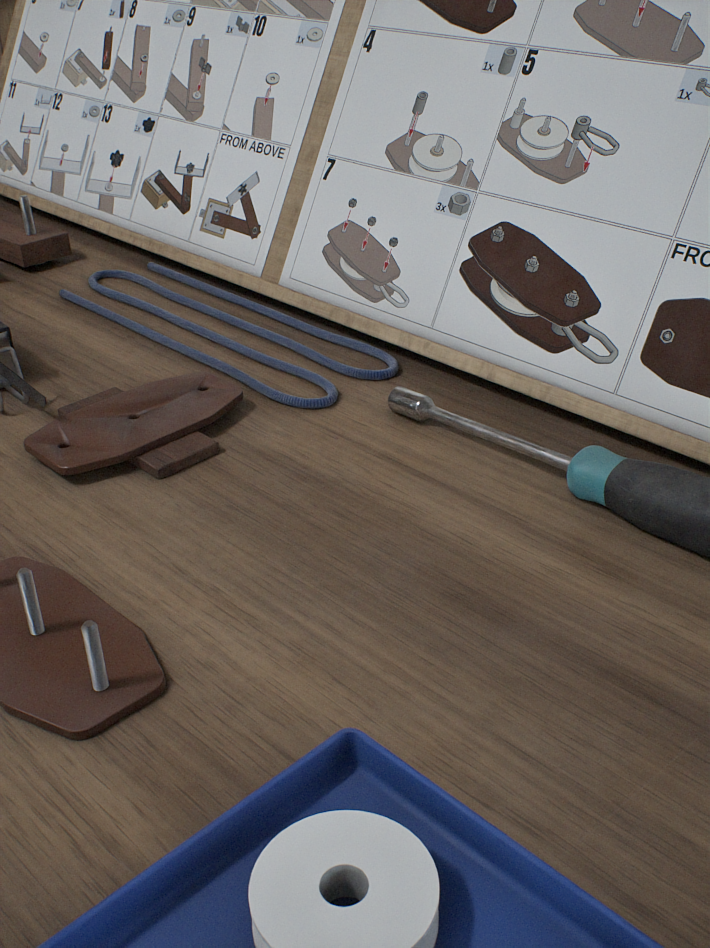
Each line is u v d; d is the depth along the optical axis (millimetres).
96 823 354
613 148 583
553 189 606
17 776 373
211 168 800
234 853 338
